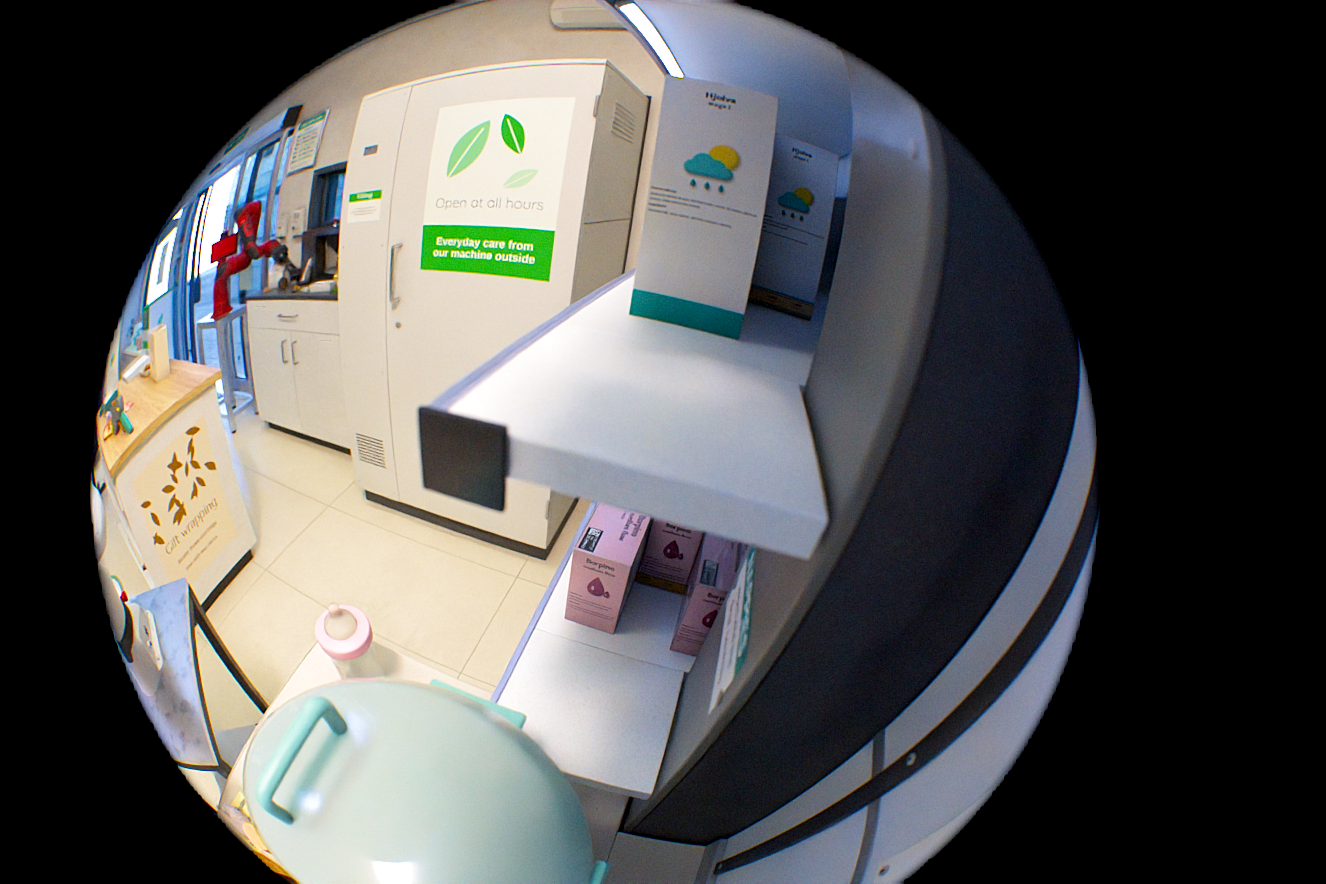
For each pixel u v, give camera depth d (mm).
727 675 247
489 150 1123
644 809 339
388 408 1747
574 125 1031
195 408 1160
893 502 141
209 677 1133
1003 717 96
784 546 162
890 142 105
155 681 395
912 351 113
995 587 141
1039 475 110
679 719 360
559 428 176
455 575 1852
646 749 347
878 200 134
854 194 171
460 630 1640
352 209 1317
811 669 193
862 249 161
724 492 158
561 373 218
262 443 2386
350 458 2383
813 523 153
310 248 2057
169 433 1040
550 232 1241
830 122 347
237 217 1645
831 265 627
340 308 1560
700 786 287
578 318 293
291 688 459
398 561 1859
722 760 257
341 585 1694
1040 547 113
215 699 1070
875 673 184
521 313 1405
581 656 421
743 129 219
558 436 172
